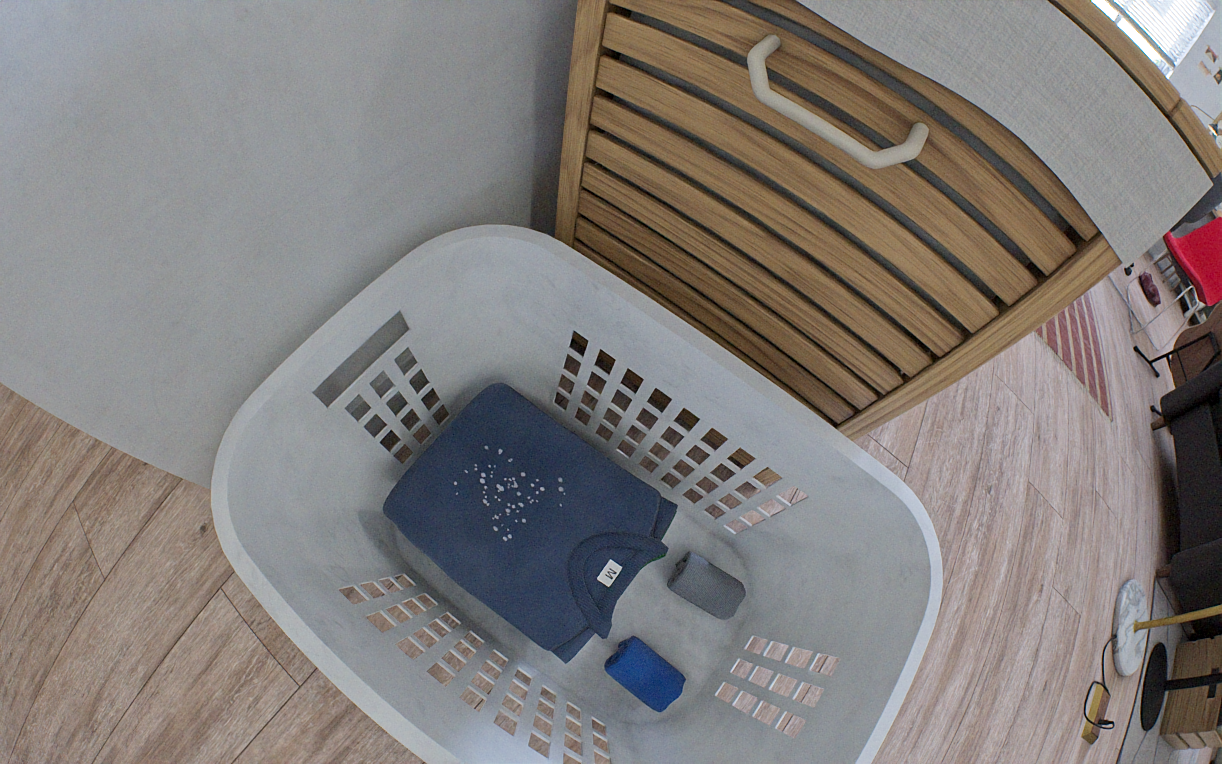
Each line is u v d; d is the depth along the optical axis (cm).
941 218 21.2
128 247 16.2
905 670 25.9
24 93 5.6
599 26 25.4
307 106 21.9
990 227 20.2
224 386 29.4
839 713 27.7
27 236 9.5
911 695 47.1
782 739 30.1
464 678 31.9
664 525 43.7
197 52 13.2
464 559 38.9
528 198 52.6
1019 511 63.9
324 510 37.5
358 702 21.1
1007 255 19.4
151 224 17.0
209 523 45.4
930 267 23.9
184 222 19.1
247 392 32.3
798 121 20.2
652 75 27.3
